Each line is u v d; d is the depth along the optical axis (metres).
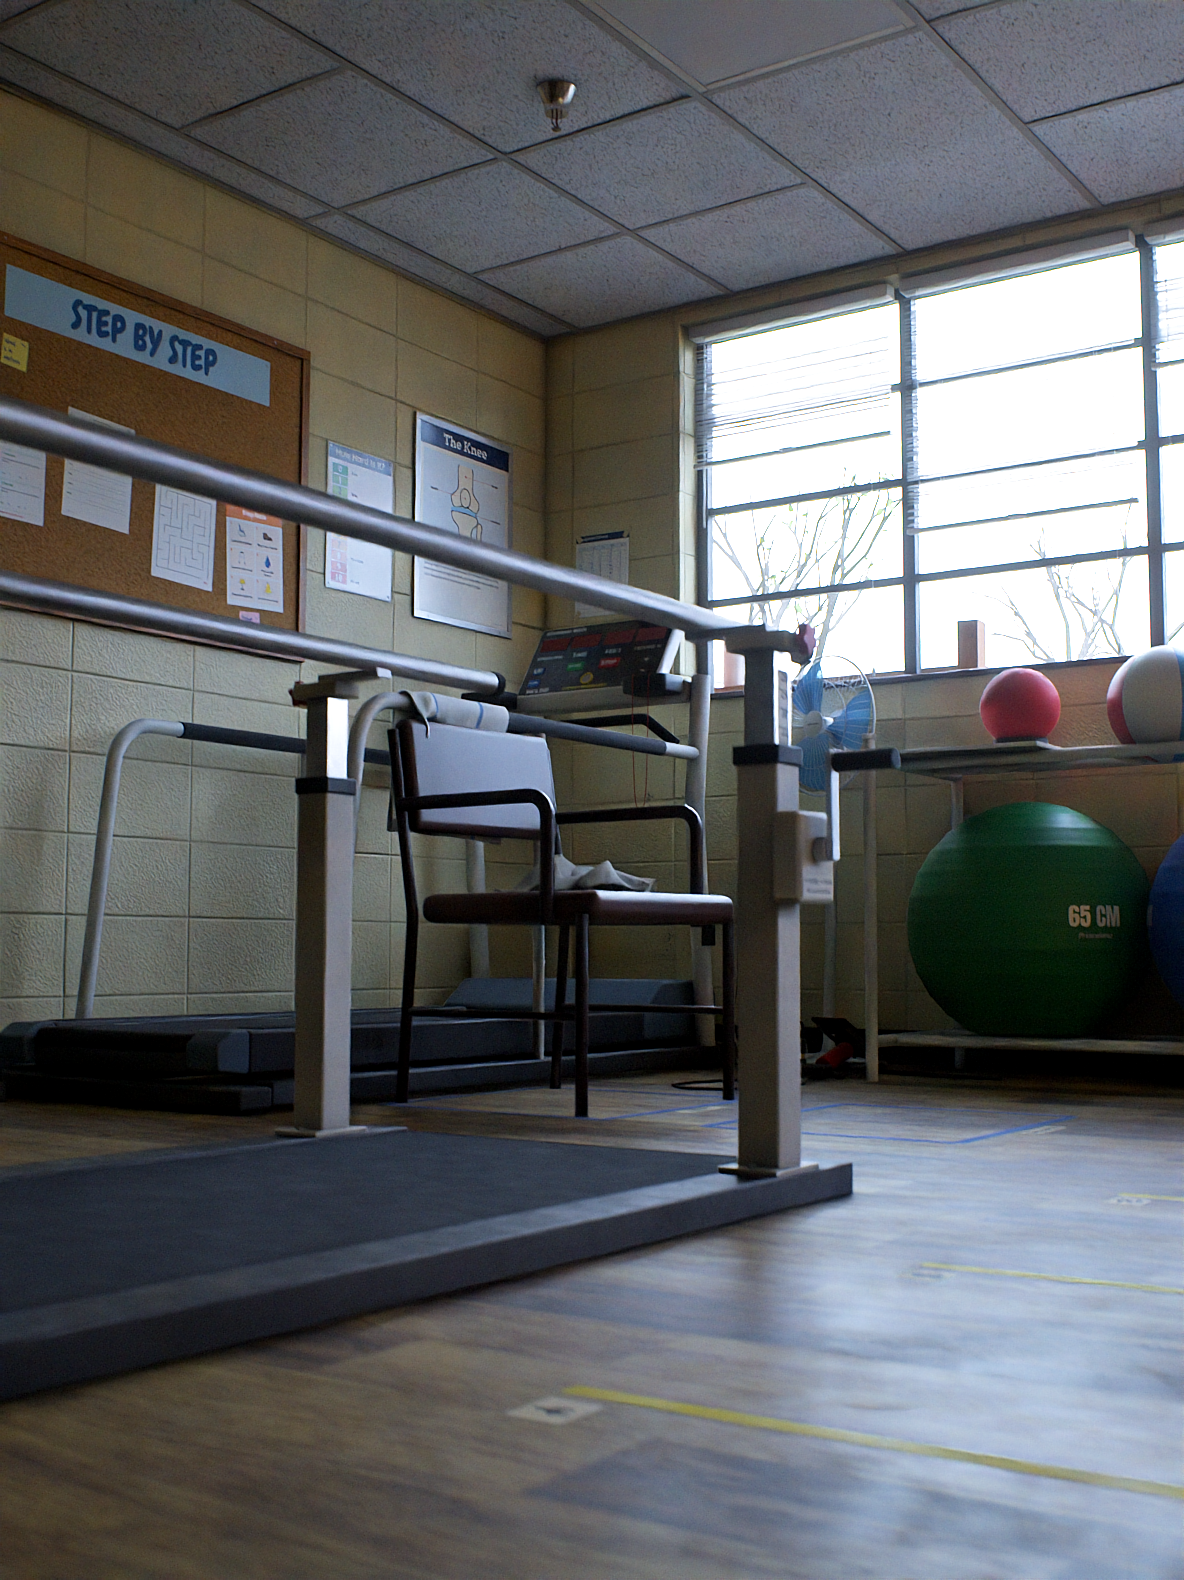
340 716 2.851
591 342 6.057
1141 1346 1.497
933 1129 3.331
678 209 5.070
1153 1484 1.105
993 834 4.501
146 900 4.587
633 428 5.933
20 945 4.257
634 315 5.933
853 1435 1.222
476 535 5.787
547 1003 5.094
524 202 5.026
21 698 4.290
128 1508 1.056
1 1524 1.023
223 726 4.838
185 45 4.136
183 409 4.748
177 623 2.439
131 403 4.598
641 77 4.296
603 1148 2.651
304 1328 1.559
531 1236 1.836
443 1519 1.041
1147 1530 1.018
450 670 2.925
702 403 5.913
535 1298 1.709
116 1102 3.856
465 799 3.803
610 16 4.004
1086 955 4.355
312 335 5.194
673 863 5.729
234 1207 2.028
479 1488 1.102
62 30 4.063
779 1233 2.105
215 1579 0.937
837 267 5.502
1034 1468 1.141
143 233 4.670
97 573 4.484
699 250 5.372
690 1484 1.111
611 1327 1.578
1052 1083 4.481
